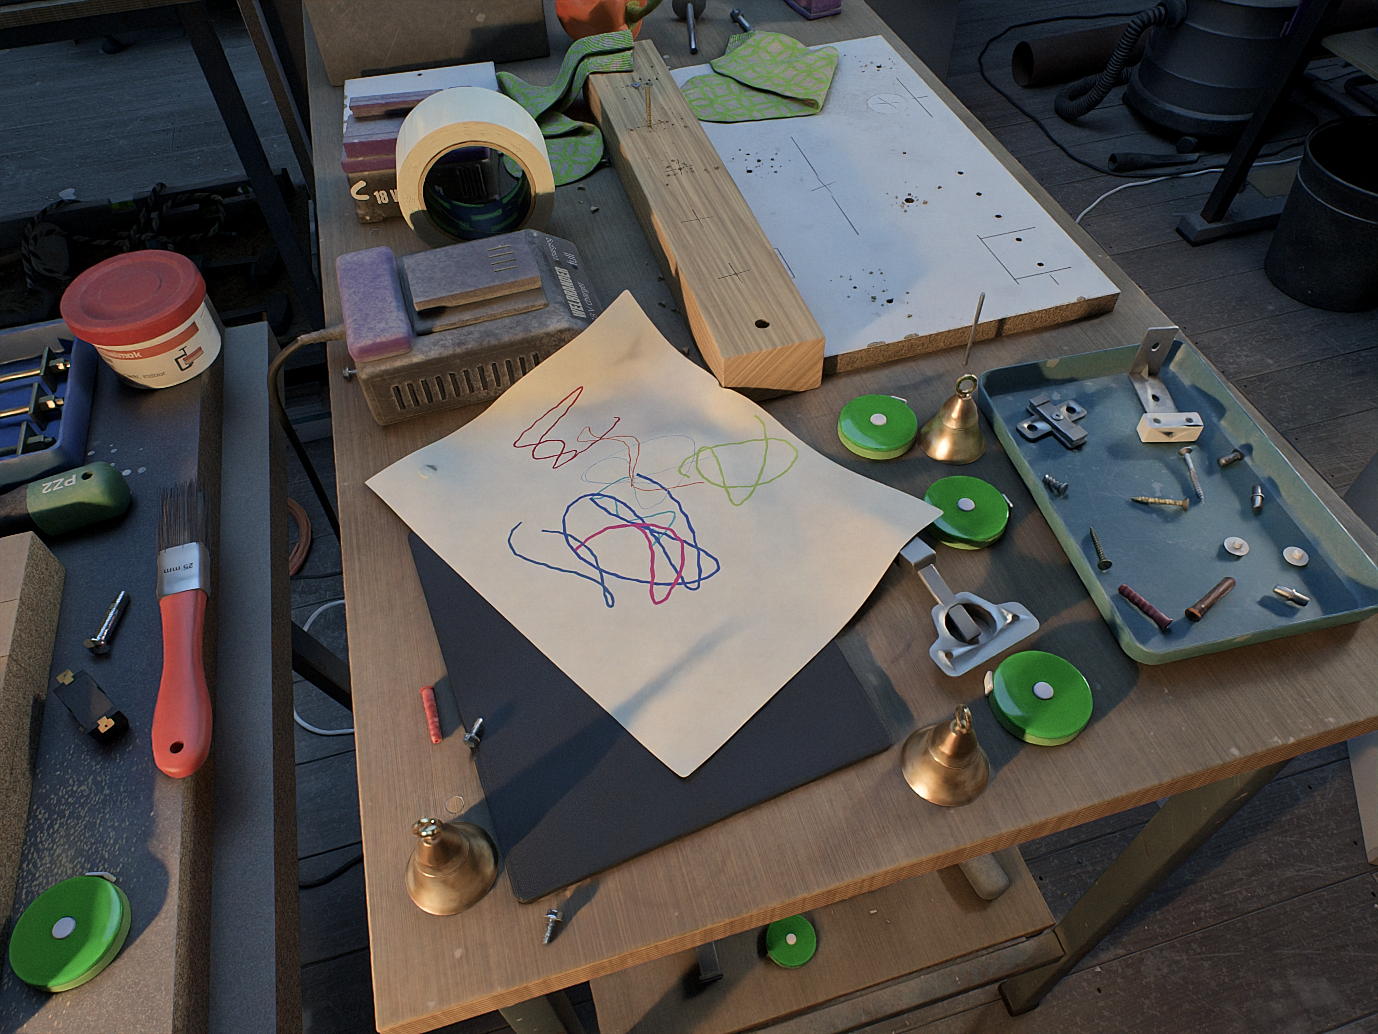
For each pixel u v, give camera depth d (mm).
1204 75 2181
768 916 438
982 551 552
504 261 623
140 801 495
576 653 510
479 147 744
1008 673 489
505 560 550
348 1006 1162
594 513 571
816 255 706
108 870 472
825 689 493
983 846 453
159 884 467
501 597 534
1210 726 479
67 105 2614
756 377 617
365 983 1178
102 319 649
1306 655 503
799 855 444
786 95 843
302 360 1592
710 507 571
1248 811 1285
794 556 547
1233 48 2118
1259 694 490
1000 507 559
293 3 1223
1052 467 587
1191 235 2068
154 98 2626
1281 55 2131
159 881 468
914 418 607
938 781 453
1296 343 1871
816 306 668
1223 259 2047
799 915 956
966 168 774
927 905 968
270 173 1354
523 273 615
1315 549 543
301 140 1304
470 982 413
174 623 547
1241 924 1194
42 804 495
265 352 775
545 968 416
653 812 454
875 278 686
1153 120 2311
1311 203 1827
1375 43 1726
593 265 735
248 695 575
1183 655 493
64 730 522
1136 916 1204
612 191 799
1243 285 1990
